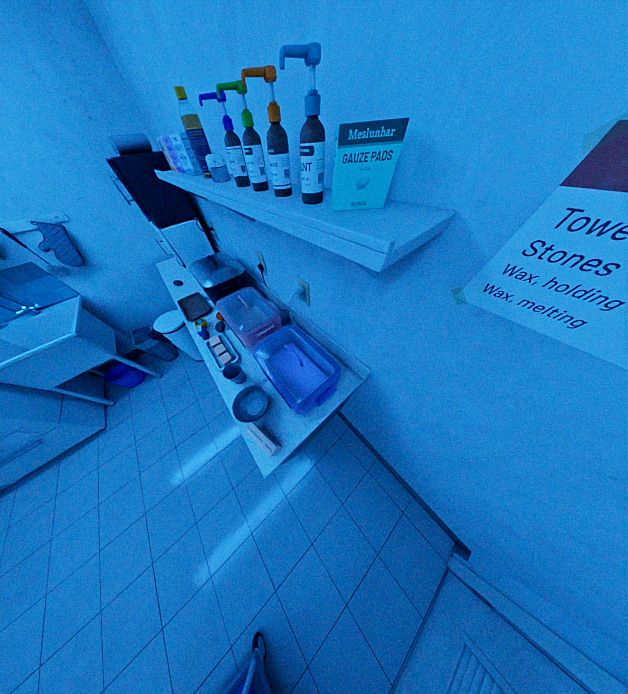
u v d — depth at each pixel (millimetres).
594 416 241
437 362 402
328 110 287
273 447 494
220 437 1410
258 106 387
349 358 705
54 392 1318
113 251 1370
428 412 529
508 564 661
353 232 185
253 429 528
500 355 293
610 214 155
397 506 1086
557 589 512
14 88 803
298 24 252
